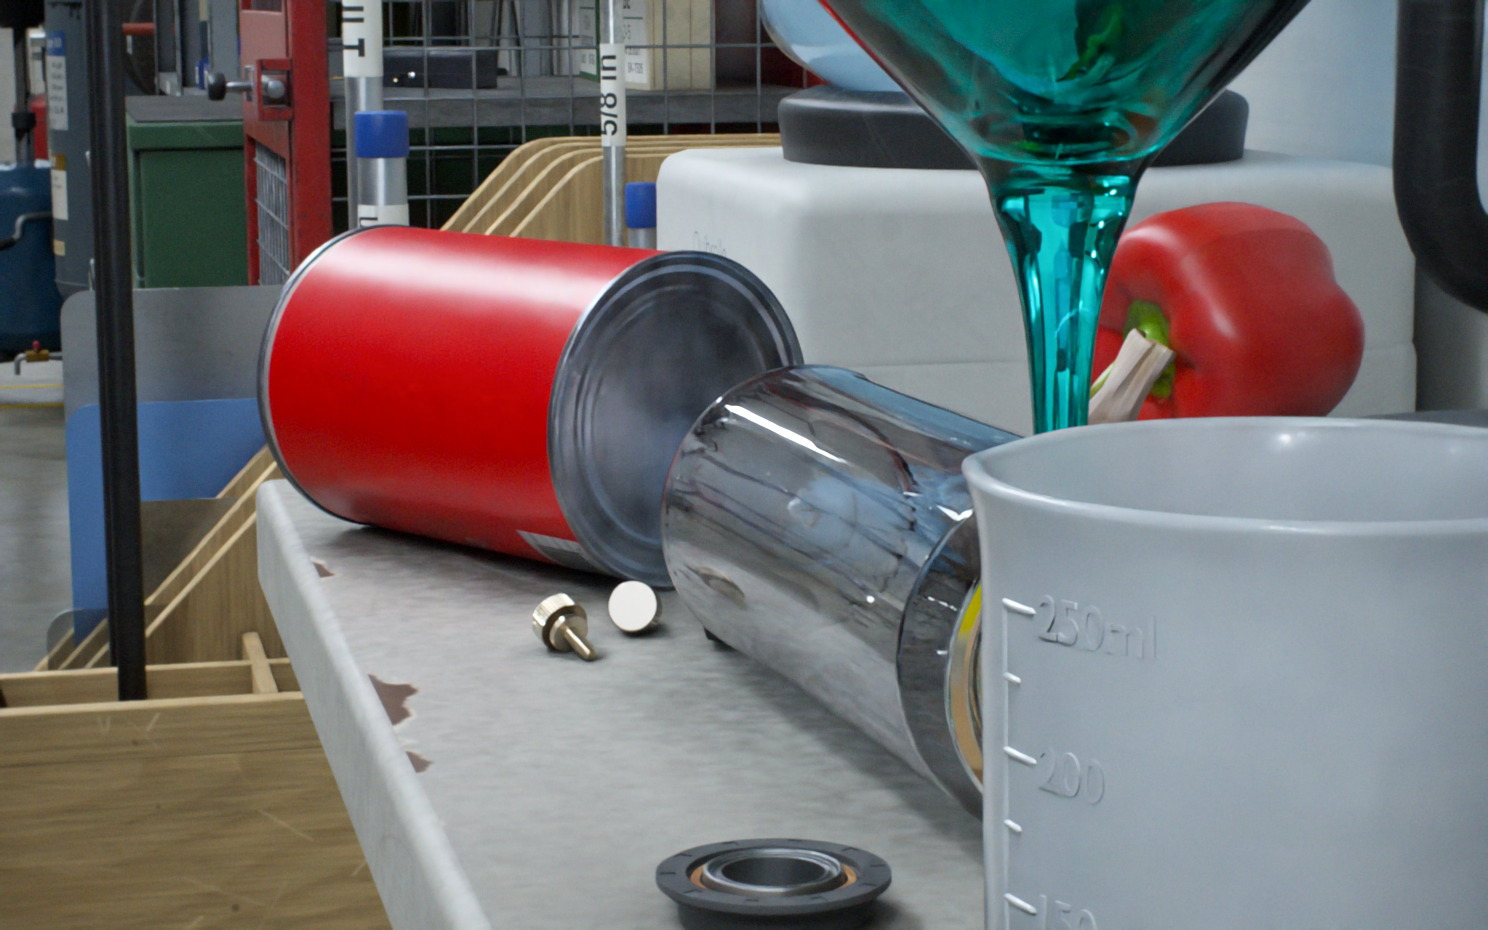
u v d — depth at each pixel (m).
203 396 2.377
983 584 0.321
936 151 1.452
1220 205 0.903
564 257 0.753
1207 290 0.878
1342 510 0.352
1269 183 1.435
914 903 0.491
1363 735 0.289
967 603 0.497
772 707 0.625
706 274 0.748
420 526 0.792
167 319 2.364
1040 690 0.306
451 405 0.747
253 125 2.861
